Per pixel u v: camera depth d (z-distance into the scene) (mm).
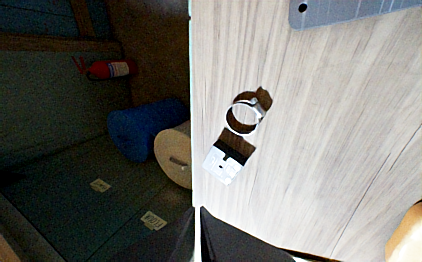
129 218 816
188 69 1219
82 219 805
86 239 728
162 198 929
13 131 1037
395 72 128
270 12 149
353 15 119
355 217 187
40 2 1051
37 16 1053
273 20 150
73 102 1254
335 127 160
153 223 798
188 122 942
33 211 838
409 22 116
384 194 164
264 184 231
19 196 912
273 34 154
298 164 194
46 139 1176
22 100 1034
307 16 130
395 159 149
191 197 944
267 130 196
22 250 665
